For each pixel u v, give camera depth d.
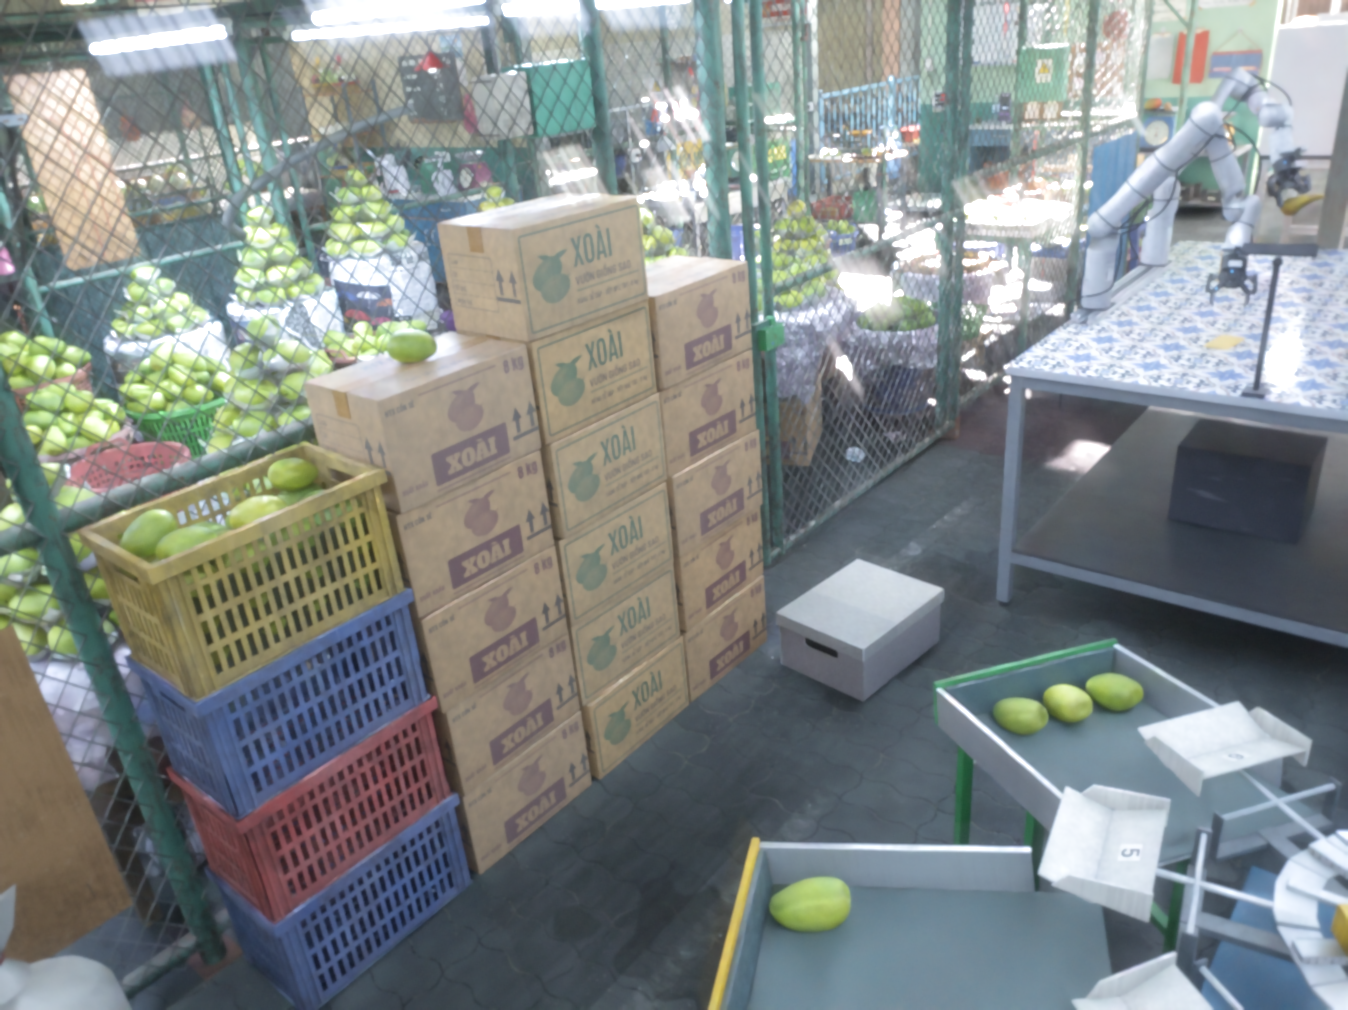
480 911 2.510
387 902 2.563
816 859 1.694
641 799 2.822
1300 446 3.317
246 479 2.168
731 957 1.517
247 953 2.390
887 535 4.089
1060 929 1.522
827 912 1.579
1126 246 6.522
